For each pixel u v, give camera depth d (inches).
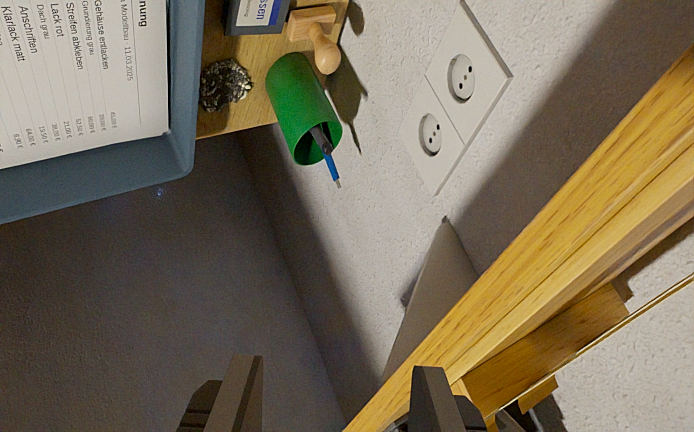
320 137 22.94
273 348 36.93
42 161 21.75
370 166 26.88
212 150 43.37
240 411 3.71
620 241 8.04
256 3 20.99
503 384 12.40
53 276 34.28
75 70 19.34
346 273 31.71
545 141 17.15
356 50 25.94
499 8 17.74
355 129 27.48
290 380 36.25
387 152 25.27
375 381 31.11
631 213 7.66
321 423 35.56
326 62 22.50
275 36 23.82
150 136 23.95
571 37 15.62
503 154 18.84
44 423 30.23
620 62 14.46
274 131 37.37
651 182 7.32
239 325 36.91
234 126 26.99
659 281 14.71
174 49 20.99
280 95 24.48
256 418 4.33
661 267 14.58
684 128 6.28
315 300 36.81
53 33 17.85
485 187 19.94
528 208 18.32
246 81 24.67
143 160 23.53
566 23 15.67
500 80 17.82
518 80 17.63
